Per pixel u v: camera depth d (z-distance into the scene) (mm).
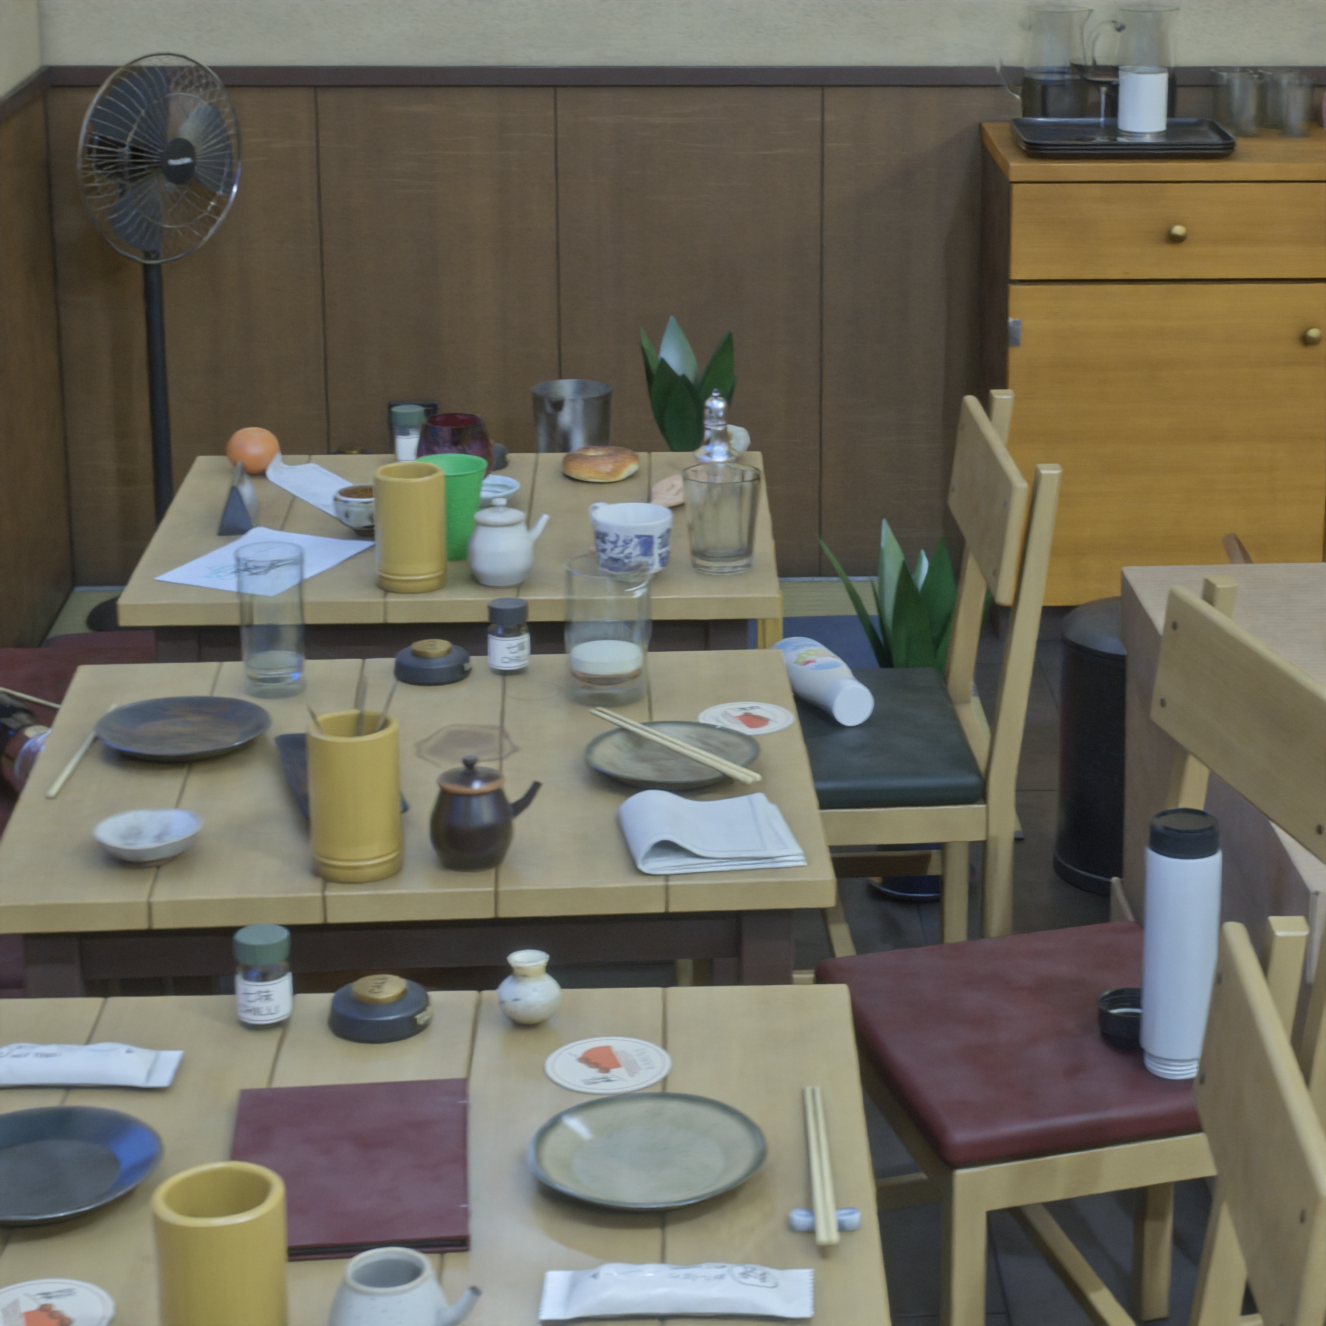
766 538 3537
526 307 5575
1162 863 2744
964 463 3768
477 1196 2054
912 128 5548
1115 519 5298
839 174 5559
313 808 2559
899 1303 3272
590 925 2614
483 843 2570
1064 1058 2836
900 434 5694
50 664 3881
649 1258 1979
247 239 5502
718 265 5584
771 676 3074
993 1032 2886
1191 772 3092
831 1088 2211
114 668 3074
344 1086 2178
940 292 5631
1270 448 5287
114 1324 1895
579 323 5591
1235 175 5156
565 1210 2037
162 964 2582
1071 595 5327
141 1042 2270
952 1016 2918
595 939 2618
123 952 2576
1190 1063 2793
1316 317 5234
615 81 5471
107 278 5500
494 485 3683
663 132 5513
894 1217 3449
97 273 5496
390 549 3312
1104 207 5154
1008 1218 3450
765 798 2722
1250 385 5255
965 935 3972
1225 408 5262
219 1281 1773
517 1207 2040
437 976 3537
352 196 5498
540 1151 2075
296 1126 2120
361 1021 2267
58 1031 2286
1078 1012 2930
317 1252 1975
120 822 2626
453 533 3424
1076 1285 2939
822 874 2589
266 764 2822
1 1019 2304
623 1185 2051
